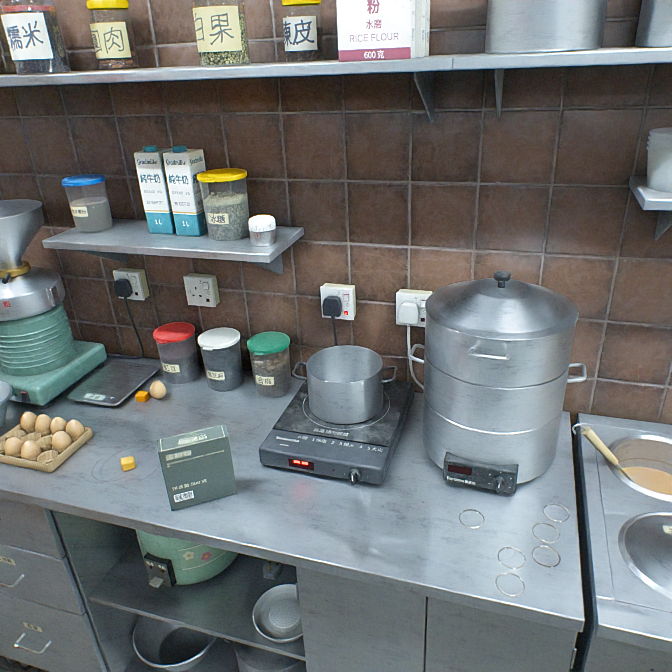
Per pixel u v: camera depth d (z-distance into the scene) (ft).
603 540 3.554
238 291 5.289
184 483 3.887
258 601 4.631
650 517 3.675
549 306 3.684
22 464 4.432
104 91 4.804
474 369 3.614
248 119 4.530
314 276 4.971
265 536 3.708
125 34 4.221
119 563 5.143
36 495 4.159
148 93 4.691
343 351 4.803
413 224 4.499
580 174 3.979
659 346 4.334
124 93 4.756
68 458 4.529
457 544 3.578
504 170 4.119
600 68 3.671
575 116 3.832
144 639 5.489
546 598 3.205
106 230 4.968
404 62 3.247
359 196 4.532
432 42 3.898
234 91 4.465
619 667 3.231
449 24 3.820
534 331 3.498
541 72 3.781
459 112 4.041
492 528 3.682
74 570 4.660
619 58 2.932
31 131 5.201
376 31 3.258
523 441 3.797
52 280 5.148
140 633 5.476
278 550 3.599
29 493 4.181
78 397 5.230
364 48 3.314
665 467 4.444
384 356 5.114
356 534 3.689
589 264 4.226
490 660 3.531
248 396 5.225
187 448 3.781
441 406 3.927
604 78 3.689
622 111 3.738
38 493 4.177
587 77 3.715
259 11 4.149
